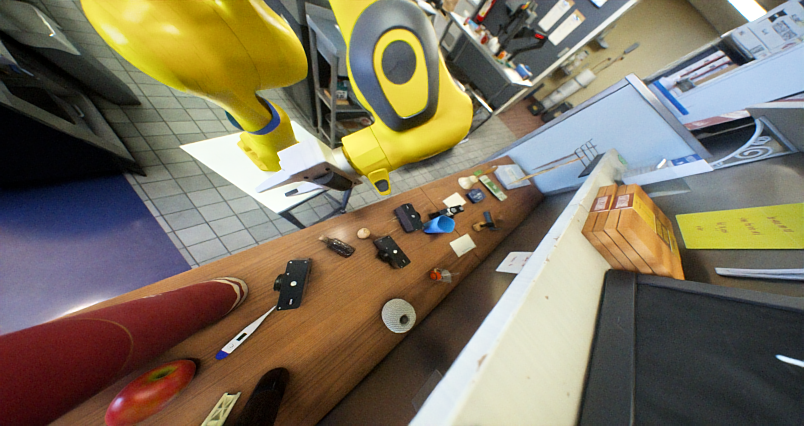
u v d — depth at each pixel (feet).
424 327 1.306
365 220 1.522
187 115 3.784
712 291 0.531
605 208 0.897
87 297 2.380
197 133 3.727
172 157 3.382
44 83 2.526
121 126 3.244
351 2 0.534
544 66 8.695
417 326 1.353
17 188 2.490
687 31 10.017
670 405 0.368
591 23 7.090
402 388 0.922
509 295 0.509
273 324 1.015
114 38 0.547
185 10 0.588
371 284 1.332
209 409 0.810
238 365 0.899
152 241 2.837
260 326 0.989
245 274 1.050
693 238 1.007
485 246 2.034
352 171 0.751
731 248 0.857
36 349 0.317
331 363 1.054
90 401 0.700
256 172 1.600
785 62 2.398
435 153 0.732
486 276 1.601
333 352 1.078
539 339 0.440
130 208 2.879
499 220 2.137
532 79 9.272
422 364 1.008
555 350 0.448
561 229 0.756
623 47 11.719
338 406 0.987
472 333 1.062
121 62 3.655
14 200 2.440
